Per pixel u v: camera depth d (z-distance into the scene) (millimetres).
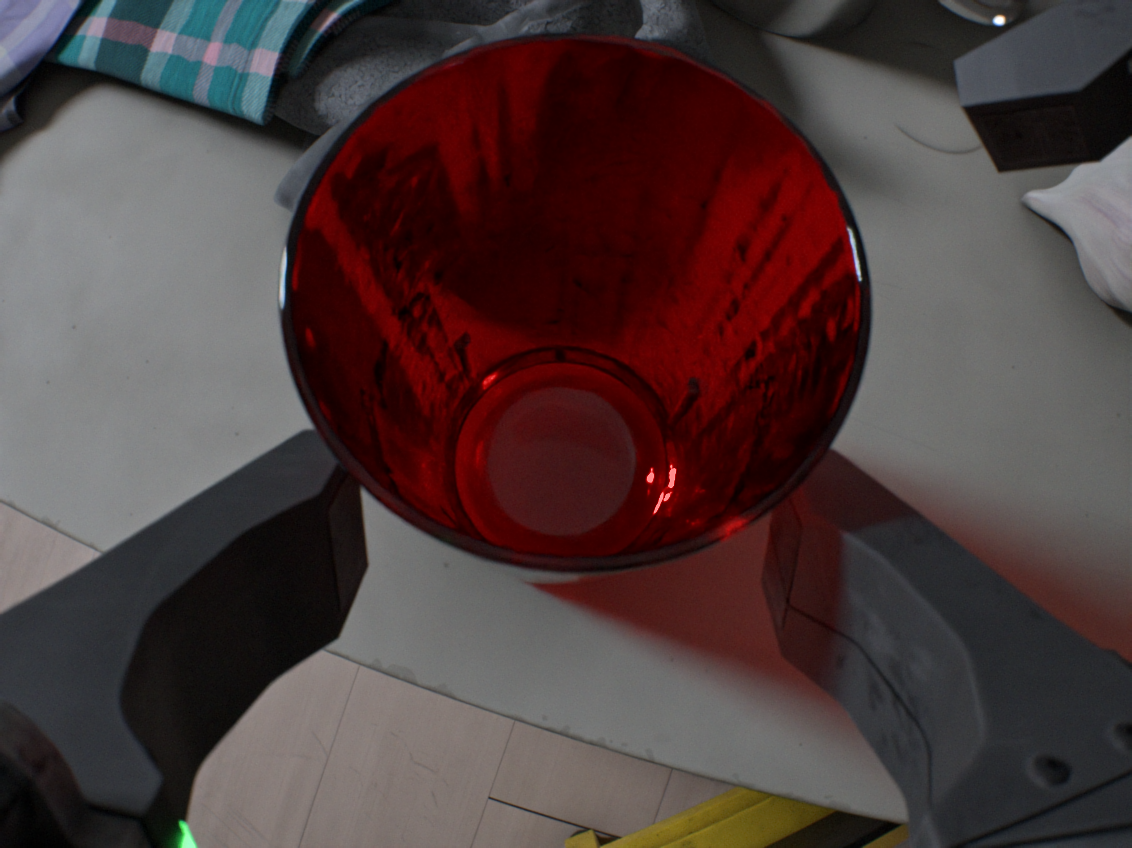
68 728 67
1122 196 224
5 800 51
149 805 61
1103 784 62
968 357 253
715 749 220
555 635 227
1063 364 253
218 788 862
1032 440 246
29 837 57
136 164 264
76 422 239
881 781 217
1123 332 258
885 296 257
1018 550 236
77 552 928
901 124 276
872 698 103
